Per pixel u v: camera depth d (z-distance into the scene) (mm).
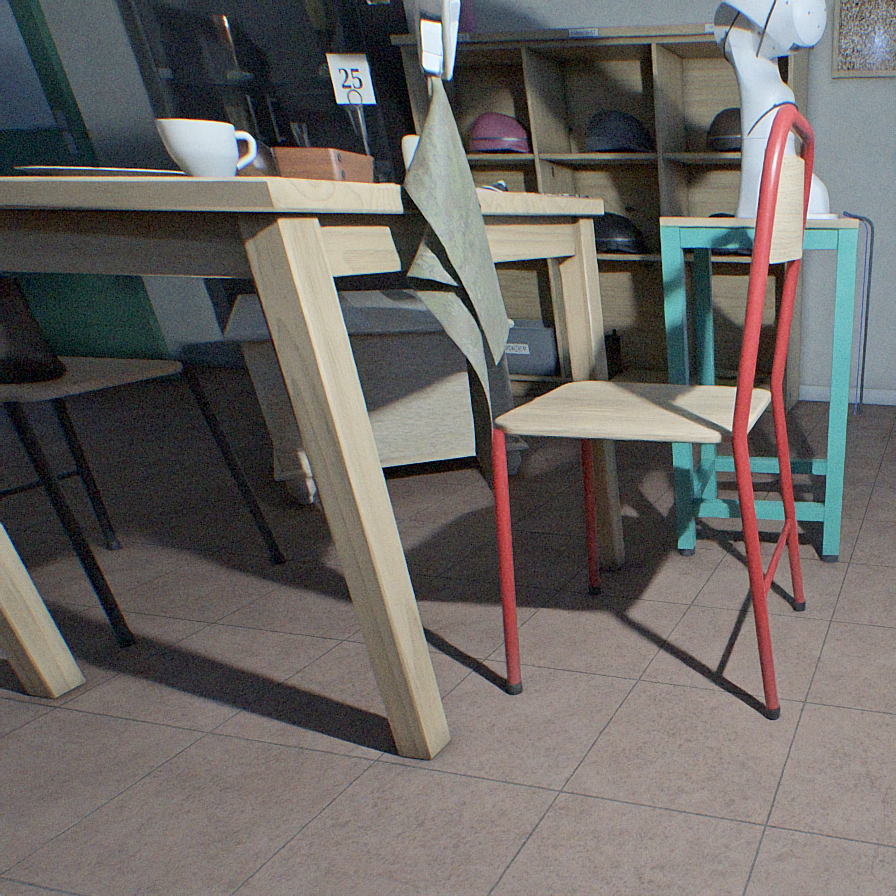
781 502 1729
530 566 1731
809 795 1052
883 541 1887
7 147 3167
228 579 1653
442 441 2178
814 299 3142
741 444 1009
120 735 1157
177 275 831
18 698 1242
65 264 856
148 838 967
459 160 909
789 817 1013
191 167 886
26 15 2872
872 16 2637
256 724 1185
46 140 3105
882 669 1349
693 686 1294
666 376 3302
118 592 1592
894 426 2942
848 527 1970
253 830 982
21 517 1975
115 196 765
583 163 3033
